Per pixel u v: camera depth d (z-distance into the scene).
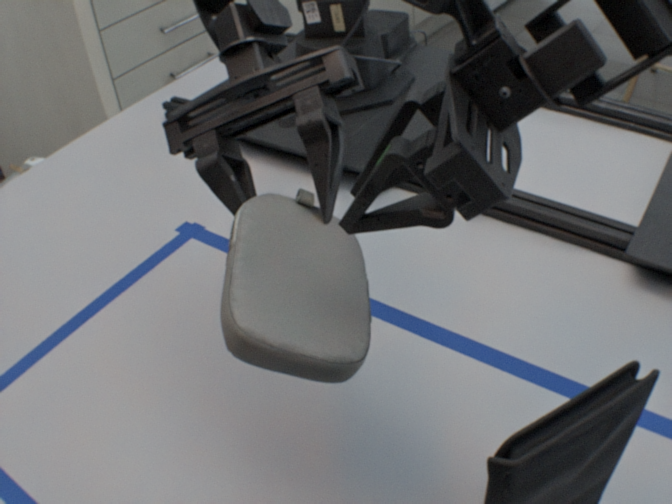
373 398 0.564
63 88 1.500
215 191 0.463
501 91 0.332
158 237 0.775
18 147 1.887
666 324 0.593
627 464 0.483
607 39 3.077
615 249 0.666
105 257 0.755
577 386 0.550
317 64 0.453
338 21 0.891
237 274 0.381
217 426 0.554
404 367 0.588
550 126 0.898
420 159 0.333
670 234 0.640
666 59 2.865
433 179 0.304
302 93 0.443
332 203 0.455
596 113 0.895
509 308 0.633
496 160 0.317
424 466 0.506
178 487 0.508
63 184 0.898
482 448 0.513
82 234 0.796
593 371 0.561
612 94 2.601
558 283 0.653
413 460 0.512
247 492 0.501
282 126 0.573
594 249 0.682
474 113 0.332
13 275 0.745
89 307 0.688
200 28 1.904
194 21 1.874
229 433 0.547
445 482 0.493
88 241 0.783
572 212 0.694
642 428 0.507
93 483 0.514
